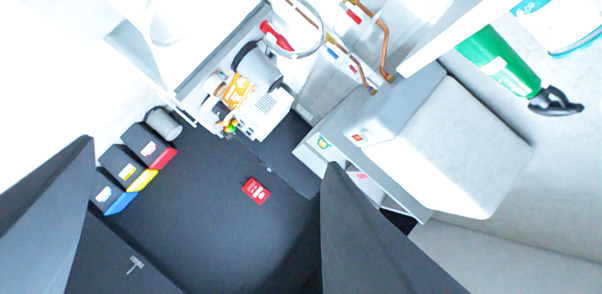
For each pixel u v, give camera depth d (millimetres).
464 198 874
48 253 69
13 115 1867
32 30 1572
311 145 1889
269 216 3608
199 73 1321
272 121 2162
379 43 1055
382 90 1029
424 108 882
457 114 887
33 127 2078
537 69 719
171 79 1248
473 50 585
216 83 1341
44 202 64
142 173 3154
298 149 2223
